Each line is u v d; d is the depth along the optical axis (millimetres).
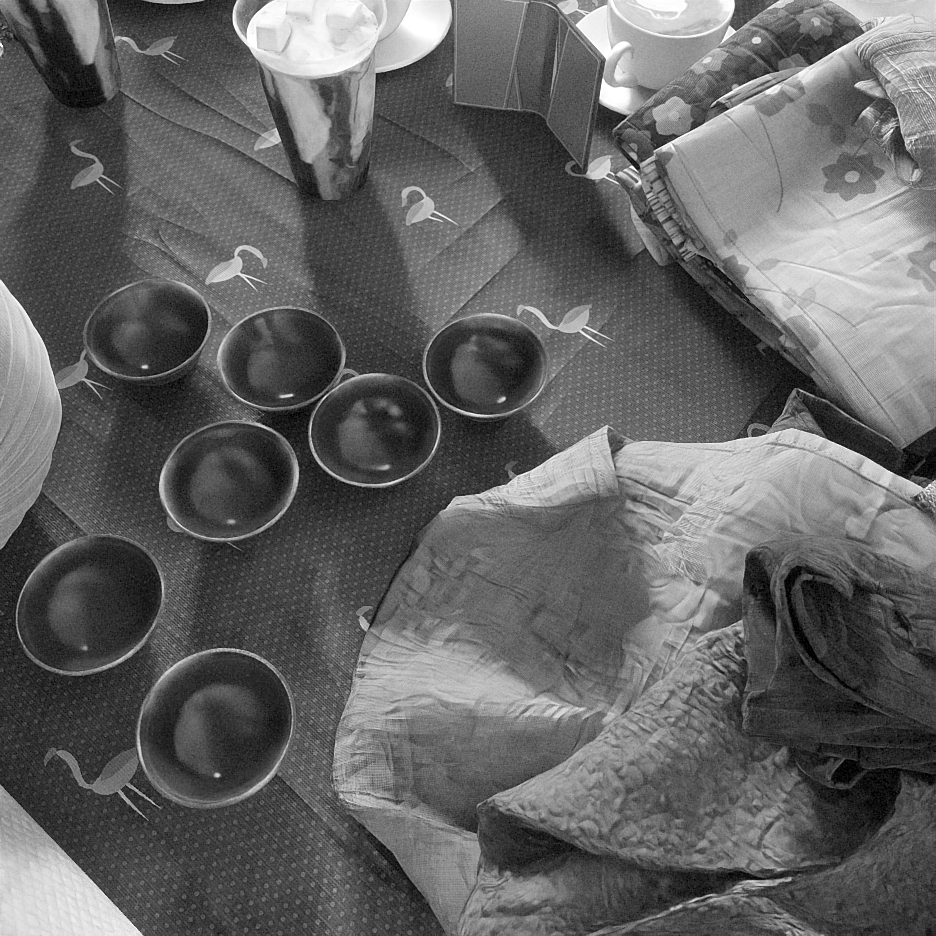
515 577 532
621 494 542
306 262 665
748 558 442
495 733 458
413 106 747
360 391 574
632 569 531
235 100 747
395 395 575
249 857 470
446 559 535
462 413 557
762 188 568
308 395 589
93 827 476
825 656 393
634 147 598
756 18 614
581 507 517
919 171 514
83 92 725
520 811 420
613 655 516
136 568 520
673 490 529
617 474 545
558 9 654
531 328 639
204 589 541
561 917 402
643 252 674
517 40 687
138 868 467
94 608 521
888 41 529
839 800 432
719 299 642
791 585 406
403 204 694
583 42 638
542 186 705
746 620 443
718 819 419
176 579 544
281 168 711
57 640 504
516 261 668
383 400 578
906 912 421
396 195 698
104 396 606
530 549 524
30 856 425
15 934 371
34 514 564
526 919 404
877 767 396
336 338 587
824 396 523
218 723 490
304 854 471
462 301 649
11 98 745
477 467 584
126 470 579
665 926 397
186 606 536
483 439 594
